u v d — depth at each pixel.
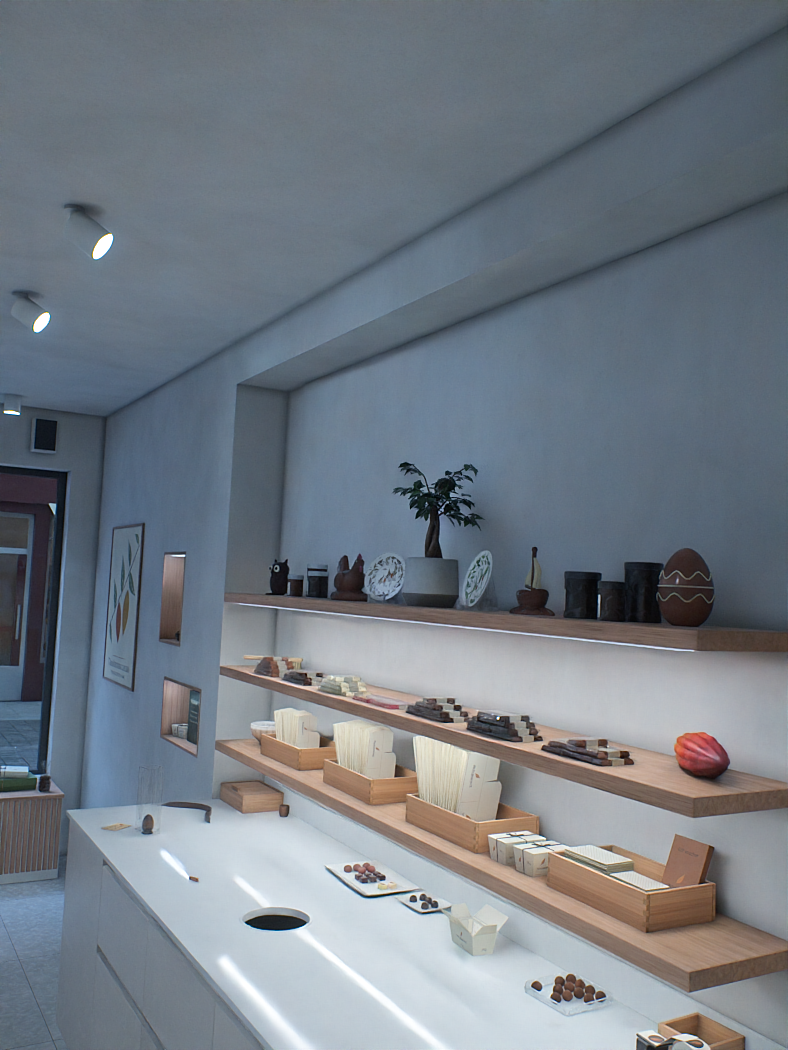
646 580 2.135
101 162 2.525
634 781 1.879
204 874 3.115
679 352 2.287
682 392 2.269
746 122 1.858
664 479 2.298
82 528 6.463
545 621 2.153
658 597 2.004
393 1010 2.179
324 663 3.848
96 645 6.320
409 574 2.862
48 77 2.107
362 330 3.313
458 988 2.316
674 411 2.287
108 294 3.705
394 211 2.755
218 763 4.207
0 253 3.290
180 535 4.878
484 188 2.570
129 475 5.890
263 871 3.177
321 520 3.973
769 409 2.047
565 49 1.903
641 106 2.107
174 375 5.121
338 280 3.399
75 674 6.410
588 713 2.470
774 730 1.977
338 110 2.188
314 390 4.134
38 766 6.404
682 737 2.009
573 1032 2.113
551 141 2.288
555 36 1.860
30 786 5.944
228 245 3.100
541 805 2.606
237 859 3.300
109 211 2.861
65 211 2.848
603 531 2.472
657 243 2.380
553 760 2.094
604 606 2.097
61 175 2.621
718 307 2.192
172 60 2.013
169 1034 2.593
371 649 3.513
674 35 1.839
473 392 3.049
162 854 3.317
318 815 3.763
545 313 2.753
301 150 2.398
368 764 3.066
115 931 3.144
